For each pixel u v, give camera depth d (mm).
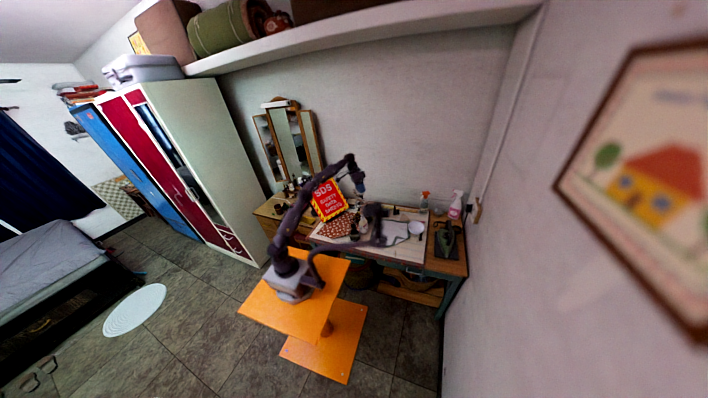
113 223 2843
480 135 1064
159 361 1316
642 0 244
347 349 1348
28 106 1935
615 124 268
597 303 272
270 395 1139
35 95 1967
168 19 1064
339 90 1208
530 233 502
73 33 1492
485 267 799
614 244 247
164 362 1310
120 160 1852
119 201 2881
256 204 1912
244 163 1700
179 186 1587
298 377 1221
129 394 1141
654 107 214
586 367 266
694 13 185
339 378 1196
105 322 1578
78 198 2424
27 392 1140
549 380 331
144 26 1153
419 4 623
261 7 938
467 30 805
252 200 1855
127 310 1681
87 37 1622
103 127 1501
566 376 297
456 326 1047
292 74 1247
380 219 594
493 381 530
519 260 536
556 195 389
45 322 1312
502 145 798
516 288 523
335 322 1528
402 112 1156
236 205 1684
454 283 1096
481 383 600
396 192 1547
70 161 2322
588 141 320
